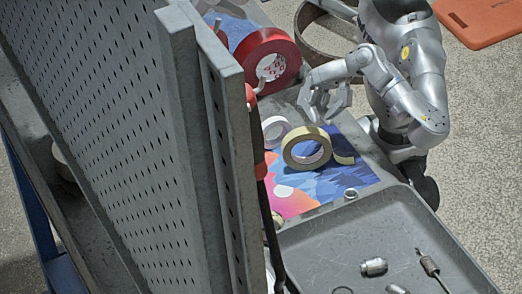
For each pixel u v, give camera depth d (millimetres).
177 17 1147
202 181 1270
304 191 2536
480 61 4207
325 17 4429
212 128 1284
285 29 4392
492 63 4196
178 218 1614
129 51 1512
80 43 1793
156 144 1569
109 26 1565
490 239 3628
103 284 2387
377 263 2344
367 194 2457
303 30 4377
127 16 1452
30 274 3631
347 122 2678
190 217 1344
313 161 2567
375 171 2566
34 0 2028
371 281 2351
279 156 2614
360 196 2517
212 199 1294
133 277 2058
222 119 1236
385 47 2567
